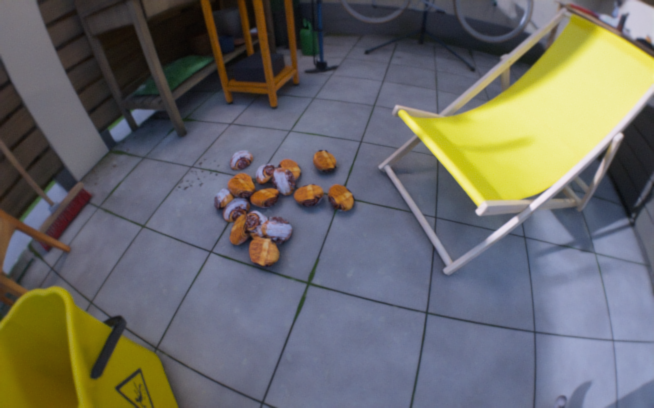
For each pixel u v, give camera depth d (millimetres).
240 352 734
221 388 660
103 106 1370
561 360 625
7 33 612
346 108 1603
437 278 870
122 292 853
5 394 254
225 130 1508
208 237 1016
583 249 882
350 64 2096
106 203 1165
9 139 823
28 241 1021
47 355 449
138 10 930
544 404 550
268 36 2156
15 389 293
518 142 877
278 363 714
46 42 851
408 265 909
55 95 1015
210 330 777
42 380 396
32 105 897
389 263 919
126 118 1526
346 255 948
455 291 833
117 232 1041
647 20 920
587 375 568
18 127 860
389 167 1175
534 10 1894
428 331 755
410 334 754
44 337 439
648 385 452
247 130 1491
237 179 1086
